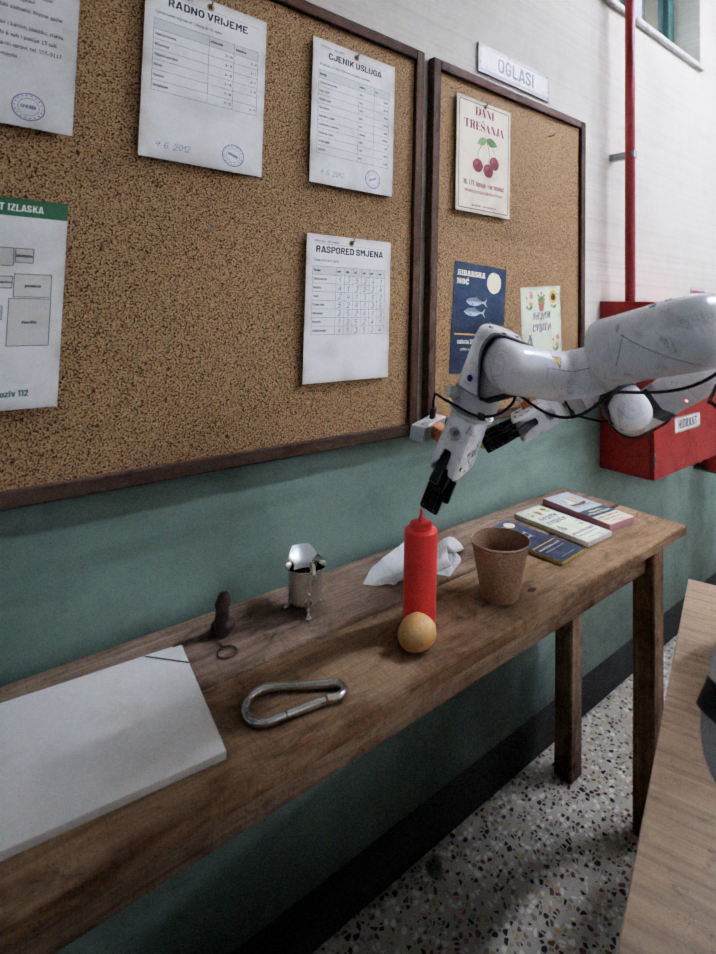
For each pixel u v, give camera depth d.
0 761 0.608
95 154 0.838
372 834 1.161
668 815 0.686
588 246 1.782
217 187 0.962
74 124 0.820
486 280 1.424
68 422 0.806
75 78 0.823
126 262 0.863
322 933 1.076
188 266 0.925
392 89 1.220
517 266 1.513
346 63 1.139
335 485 1.121
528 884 1.195
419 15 1.311
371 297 1.166
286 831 1.031
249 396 0.991
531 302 1.548
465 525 1.313
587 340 0.662
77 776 0.590
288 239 1.050
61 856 0.515
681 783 0.733
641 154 2.042
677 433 1.765
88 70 0.834
